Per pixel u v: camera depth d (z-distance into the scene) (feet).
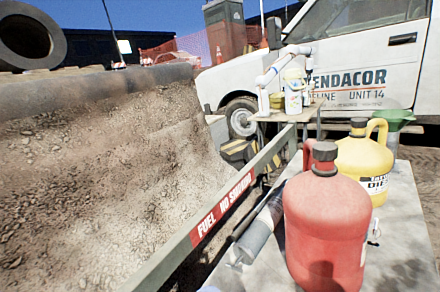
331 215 1.039
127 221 3.029
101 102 2.782
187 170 3.902
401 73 6.190
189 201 3.741
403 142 8.348
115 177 2.924
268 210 1.859
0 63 4.826
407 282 1.300
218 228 3.961
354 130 1.884
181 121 3.781
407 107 6.418
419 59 5.855
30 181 2.225
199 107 4.223
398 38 5.833
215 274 1.569
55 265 2.376
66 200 2.497
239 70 9.280
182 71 3.851
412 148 7.803
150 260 1.202
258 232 1.659
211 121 9.133
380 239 1.608
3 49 3.950
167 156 3.532
